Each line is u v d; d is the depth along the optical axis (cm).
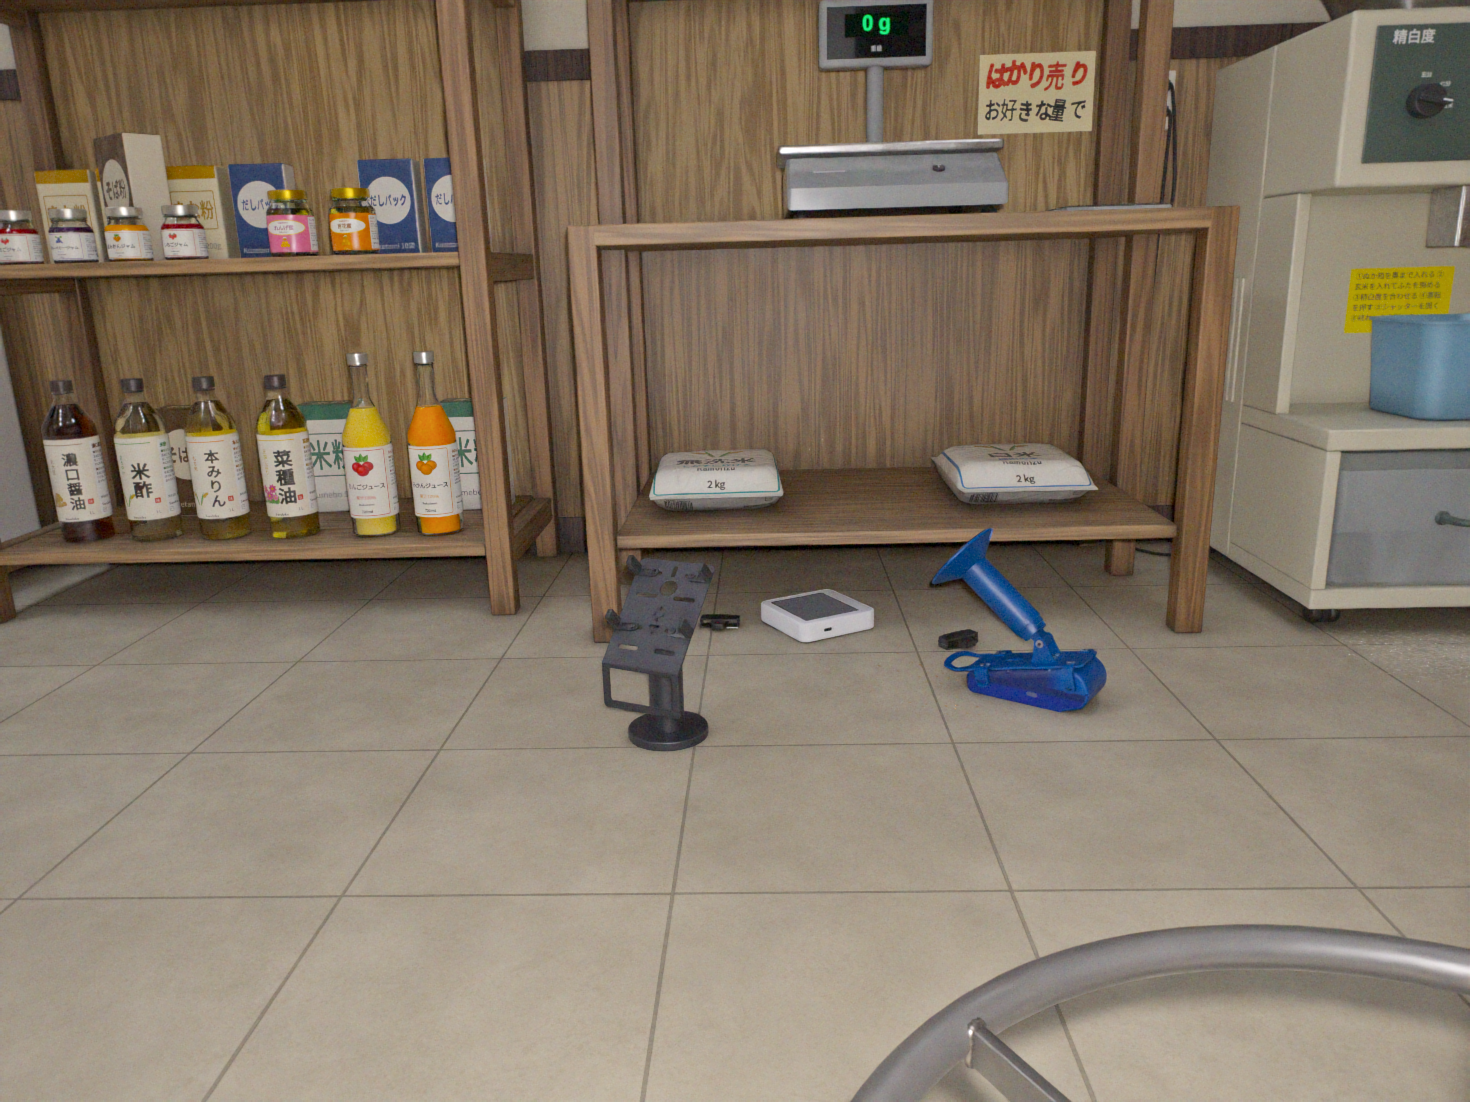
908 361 200.1
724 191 191.9
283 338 201.2
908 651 151.8
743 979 82.9
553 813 109.2
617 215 171.6
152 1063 75.8
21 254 166.6
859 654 151.2
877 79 168.4
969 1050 39.5
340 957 87.0
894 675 143.1
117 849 104.7
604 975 83.9
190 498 195.9
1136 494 181.0
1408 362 152.2
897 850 100.5
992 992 41.0
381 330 200.2
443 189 181.1
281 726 132.4
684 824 106.3
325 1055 76.1
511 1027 78.4
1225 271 142.5
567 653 154.9
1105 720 127.4
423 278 197.6
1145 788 110.8
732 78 187.0
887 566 194.6
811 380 201.6
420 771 119.3
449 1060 75.3
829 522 161.1
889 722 128.5
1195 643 151.7
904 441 204.1
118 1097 72.7
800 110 188.0
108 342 202.3
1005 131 187.9
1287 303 156.9
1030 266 195.1
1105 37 181.9
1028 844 100.9
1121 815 105.6
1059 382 200.3
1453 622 157.2
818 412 203.1
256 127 191.5
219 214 182.6
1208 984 80.8
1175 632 155.9
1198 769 114.6
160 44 188.4
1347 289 167.6
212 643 163.6
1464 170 142.2
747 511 169.9
